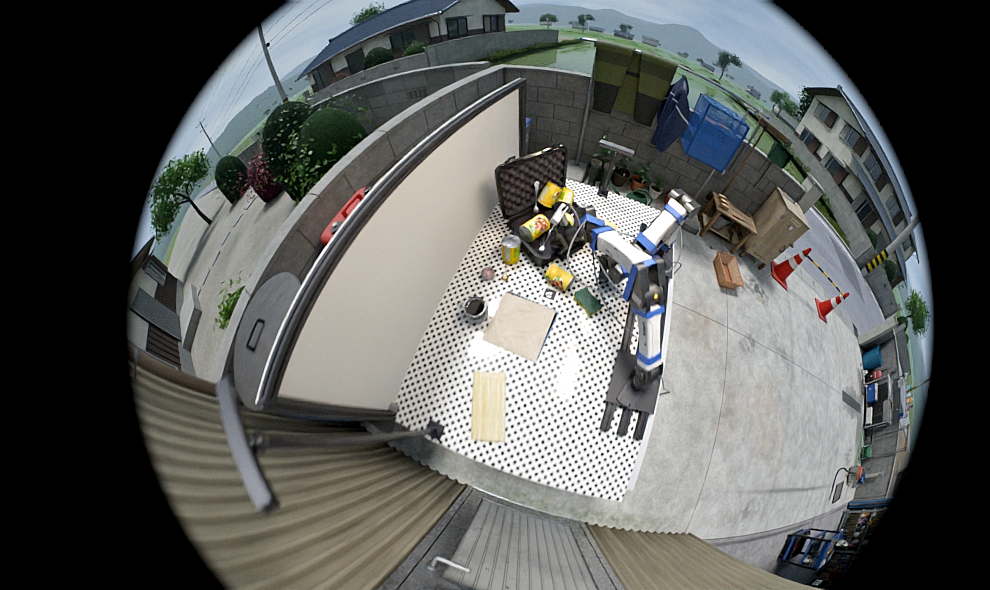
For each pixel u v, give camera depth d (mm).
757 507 1218
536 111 2081
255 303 578
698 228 2188
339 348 474
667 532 1259
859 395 1455
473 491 1339
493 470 1473
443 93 1234
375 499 753
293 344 312
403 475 1143
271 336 533
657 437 1555
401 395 803
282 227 731
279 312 566
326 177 848
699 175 2011
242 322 553
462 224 890
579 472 727
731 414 1592
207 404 321
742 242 2010
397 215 531
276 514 286
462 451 745
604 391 829
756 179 1603
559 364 861
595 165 2090
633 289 582
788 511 1096
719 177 1884
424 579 414
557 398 819
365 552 409
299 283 622
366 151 964
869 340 1493
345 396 524
